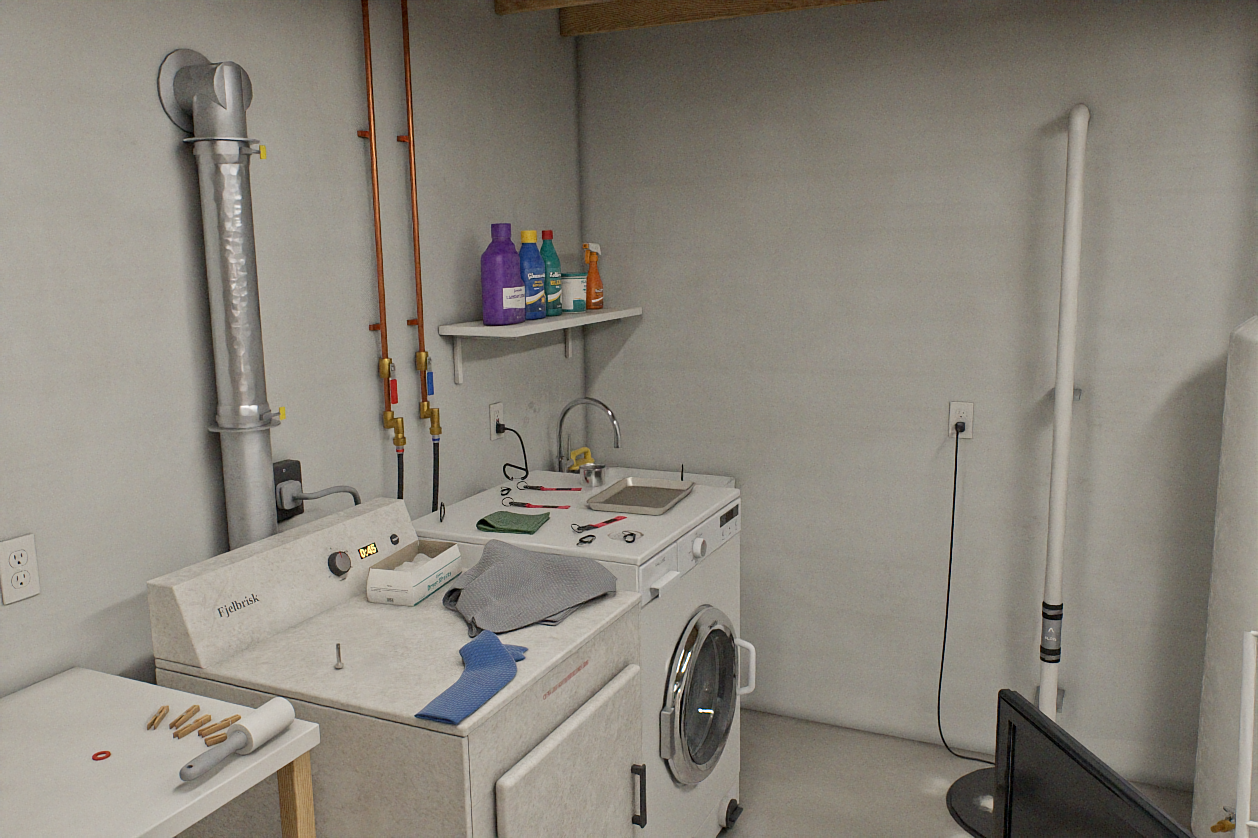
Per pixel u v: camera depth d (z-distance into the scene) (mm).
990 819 2979
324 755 1798
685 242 3549
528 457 3465
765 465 3552
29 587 1875
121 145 2002
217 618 1958
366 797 1770
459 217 3031
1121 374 3028
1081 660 3204
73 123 1909
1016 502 3213
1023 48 3004
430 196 2899
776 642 3639
